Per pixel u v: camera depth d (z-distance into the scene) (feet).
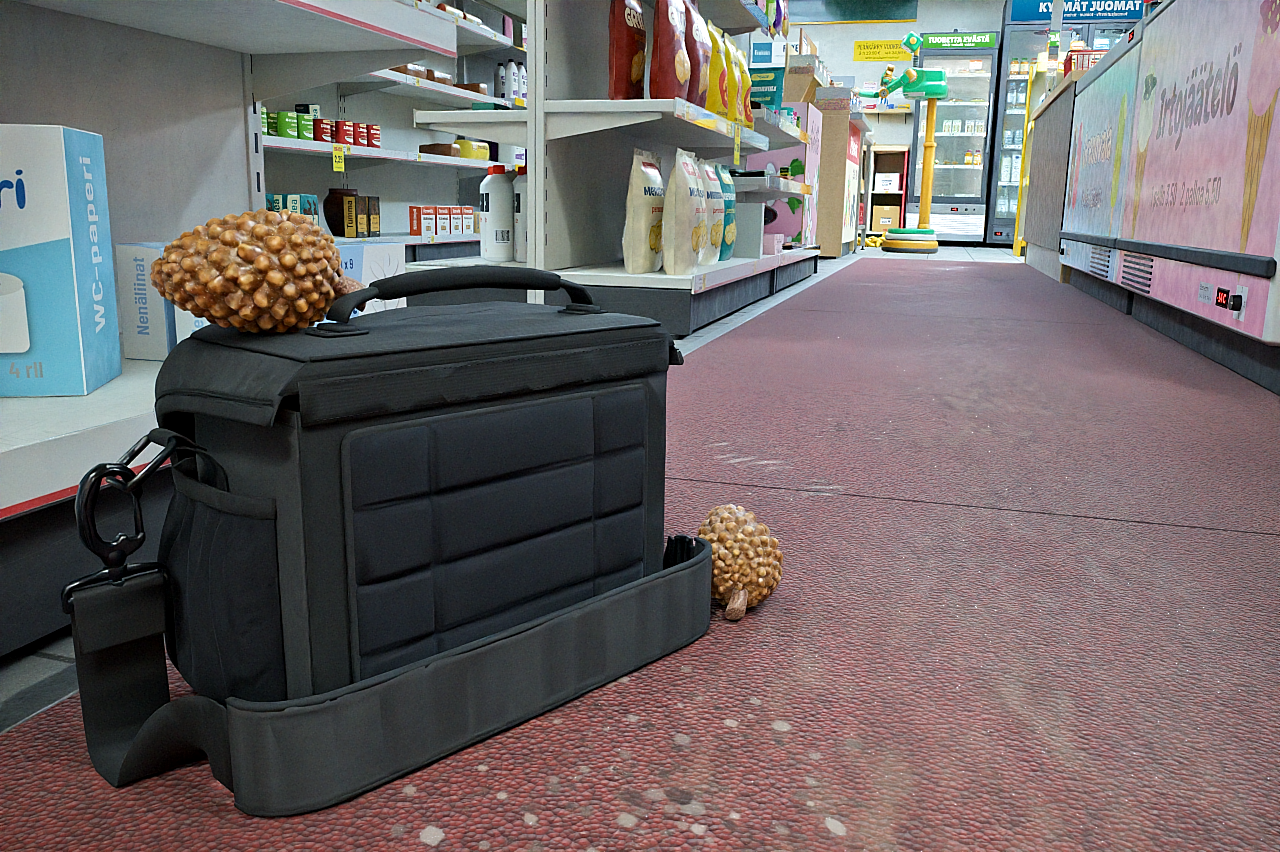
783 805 1.630
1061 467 3.875
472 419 1.776
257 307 1.640
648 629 2.093
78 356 2.479
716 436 4.286
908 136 32.126
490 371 1.801
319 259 1.664
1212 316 6.397
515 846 1.511
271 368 1.572
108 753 1.696
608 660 2.017
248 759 1.536
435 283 1.806
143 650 1.718
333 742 1.570
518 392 1.856
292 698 1.694
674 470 3.715
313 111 13.945
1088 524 3.159
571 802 1.627
